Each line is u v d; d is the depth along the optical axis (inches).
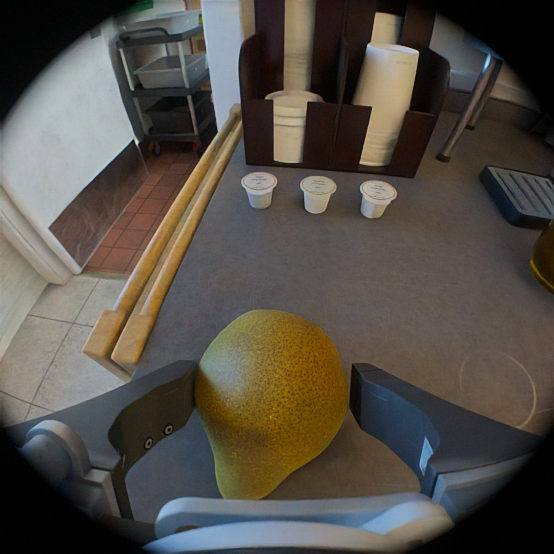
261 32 11.92
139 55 69.81
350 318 8.36
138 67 70.78
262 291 8.98
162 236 10.60
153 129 81.31
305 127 11.98
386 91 10.91
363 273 9.47
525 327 8.08
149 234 61.75
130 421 3.54
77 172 49.60
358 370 5.03
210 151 14.80
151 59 75.98
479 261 9.87
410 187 12.82
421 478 3.27
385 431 4.23
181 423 4.55
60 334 45.68
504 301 8.72
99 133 53.54
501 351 7.59
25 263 47.07
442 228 11.00
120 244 59.79
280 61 12.96
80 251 53.39
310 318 8.36
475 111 16.78
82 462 2.16
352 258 9.91
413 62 10.12
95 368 42.09
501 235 10.81
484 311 8.49
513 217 10.92
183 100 87.24
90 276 53.89
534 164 15.21
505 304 8.65
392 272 9.51
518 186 13.14
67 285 52.53
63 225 48.11
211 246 10.27
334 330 8.11
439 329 8.11
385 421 4.25
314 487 5.63
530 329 8.02
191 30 59.46
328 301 8.75
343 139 12.18
